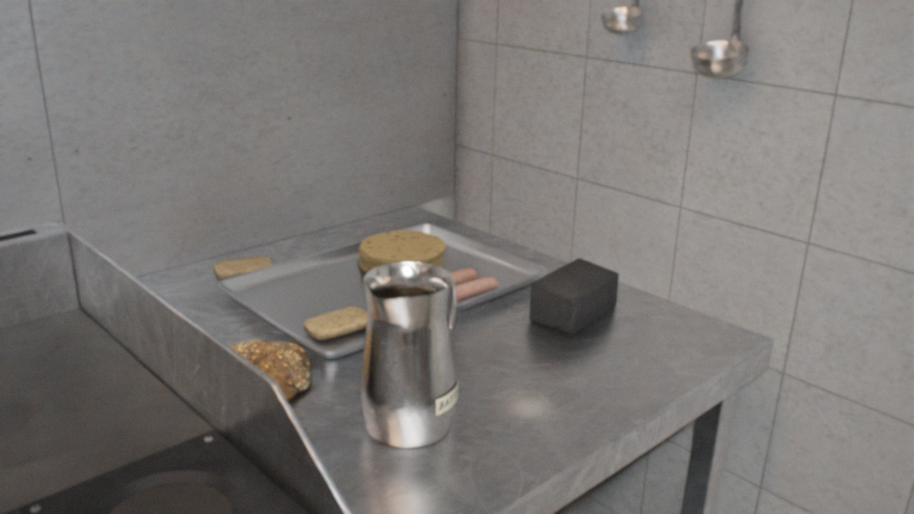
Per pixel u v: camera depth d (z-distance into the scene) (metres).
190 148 1.189
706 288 1.220
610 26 1.142
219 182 1.237
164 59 1.124
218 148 1.220
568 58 1.309
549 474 0.768
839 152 1.023
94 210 1.117
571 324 1.032
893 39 0.944
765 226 1.124
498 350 0.998
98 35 1.054
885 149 0.981
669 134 1.203
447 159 1.552
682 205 1.216
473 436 0.825
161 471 0.749
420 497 0.733
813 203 1.065
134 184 1.146
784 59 1.047
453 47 1.482
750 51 1.079
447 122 1.525
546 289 1.042
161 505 0.715
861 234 1.027
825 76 1.013
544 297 1.047
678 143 1.196
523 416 0.861
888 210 0.995
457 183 1.583
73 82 1.050
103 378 0.916
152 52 1.110
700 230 1.203
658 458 1.369
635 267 1.310
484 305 1.119
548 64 1.343
